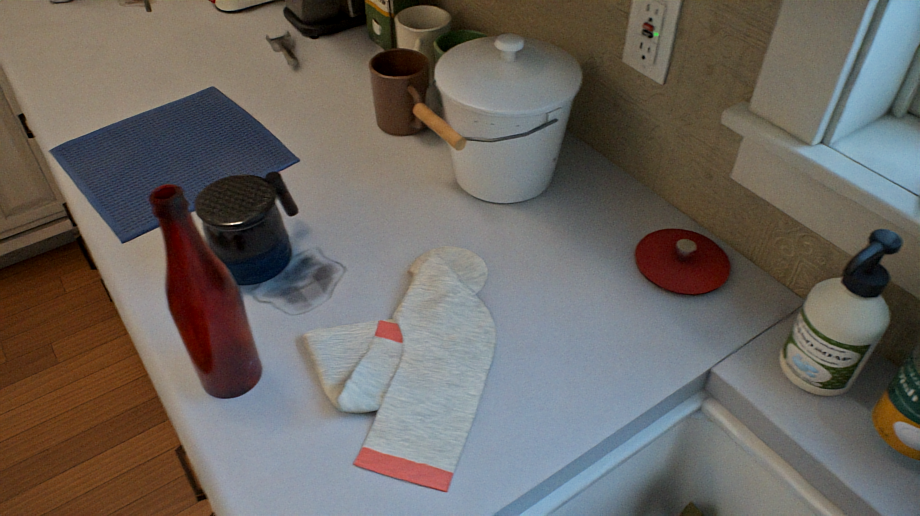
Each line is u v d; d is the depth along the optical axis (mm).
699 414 772
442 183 969
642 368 750
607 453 720
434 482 656
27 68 1184
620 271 851
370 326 781
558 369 749
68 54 1217
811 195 741
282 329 788
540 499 685
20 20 1305
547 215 922
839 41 647
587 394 727
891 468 668
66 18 1310
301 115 1085
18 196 1979
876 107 730
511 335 782
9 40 1252
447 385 727
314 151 1021
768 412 712
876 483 658
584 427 700
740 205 843
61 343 1944
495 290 829
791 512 722
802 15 667
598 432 696
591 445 686
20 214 2013
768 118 743
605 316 801
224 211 770
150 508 1610
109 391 1833
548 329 788
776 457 720
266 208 777
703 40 791
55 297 2064
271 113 1089
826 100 681
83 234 910
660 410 738
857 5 621
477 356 756
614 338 779
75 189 960
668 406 746
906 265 685
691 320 797
